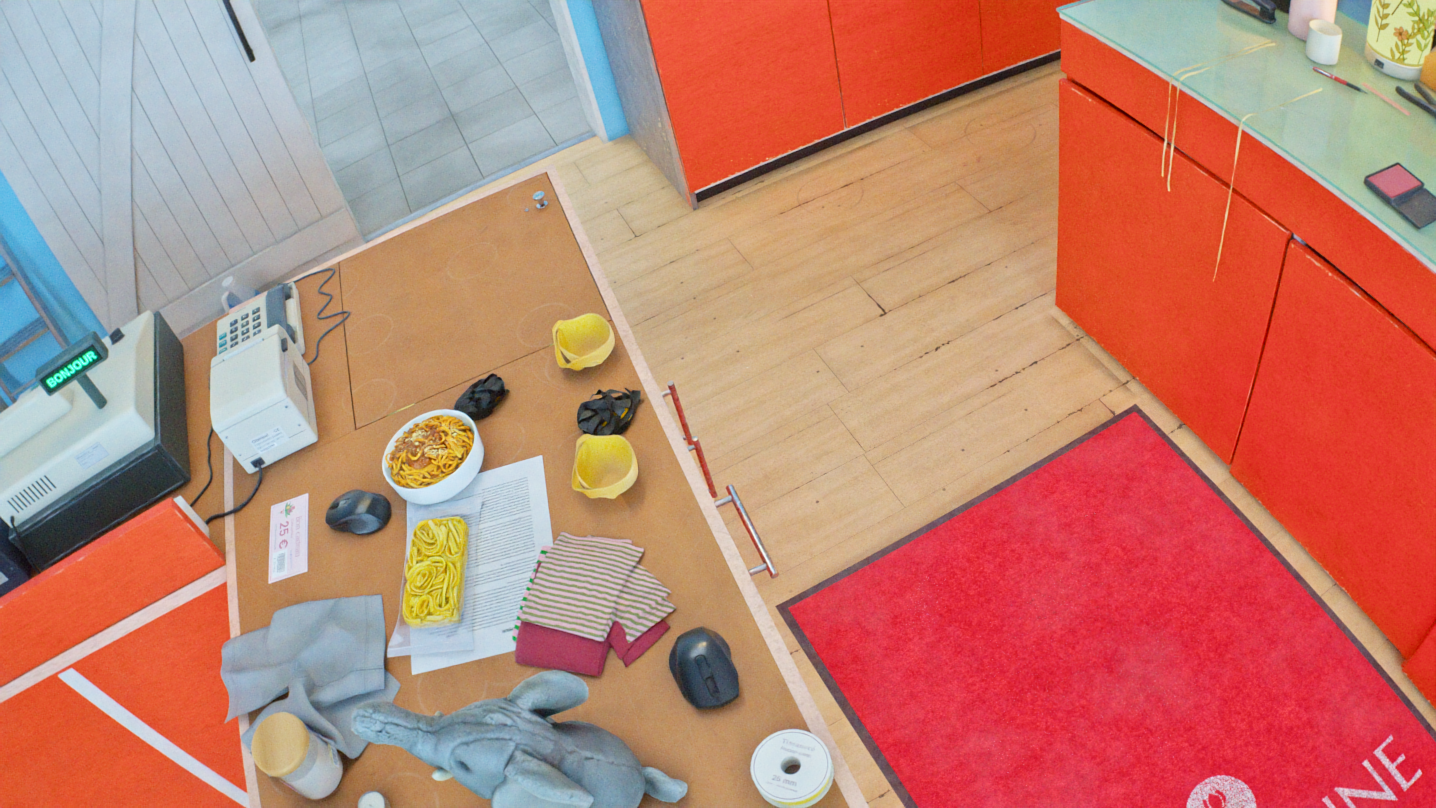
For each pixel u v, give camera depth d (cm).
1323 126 157.1
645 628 113.2
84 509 132.9
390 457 130.9
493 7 463.7
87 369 126.6
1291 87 166.4
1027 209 290.9
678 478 128.3
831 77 301.8
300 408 139.9
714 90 285.7
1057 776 178.3
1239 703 179.8
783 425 249.6
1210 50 177.9
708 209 313.7
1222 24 184.8
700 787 99.9
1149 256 209.5
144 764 147.4
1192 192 184.6
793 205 308.2
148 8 228.6
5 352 260.3
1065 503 220.2
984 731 187.7
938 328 263.5
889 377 254.7
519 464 134.0
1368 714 170.4
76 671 126.2
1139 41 182.6
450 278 164.9
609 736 97.1
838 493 233.3
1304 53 174.5
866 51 301.0
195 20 239.9
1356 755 165.3
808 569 220.7
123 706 136.1
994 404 243.4
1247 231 174.0
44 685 124.0
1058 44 335.2
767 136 306.1
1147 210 202.1
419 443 129.4
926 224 292.7
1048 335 255.8
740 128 299.3
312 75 457.5
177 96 251.9
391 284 167.1
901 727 191.4
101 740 138.1
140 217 269.2
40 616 116.5
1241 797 166.4
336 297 167.9
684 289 289.6
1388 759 162.5
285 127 279.3
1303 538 196.5
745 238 300.9
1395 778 159.4
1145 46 181.1
